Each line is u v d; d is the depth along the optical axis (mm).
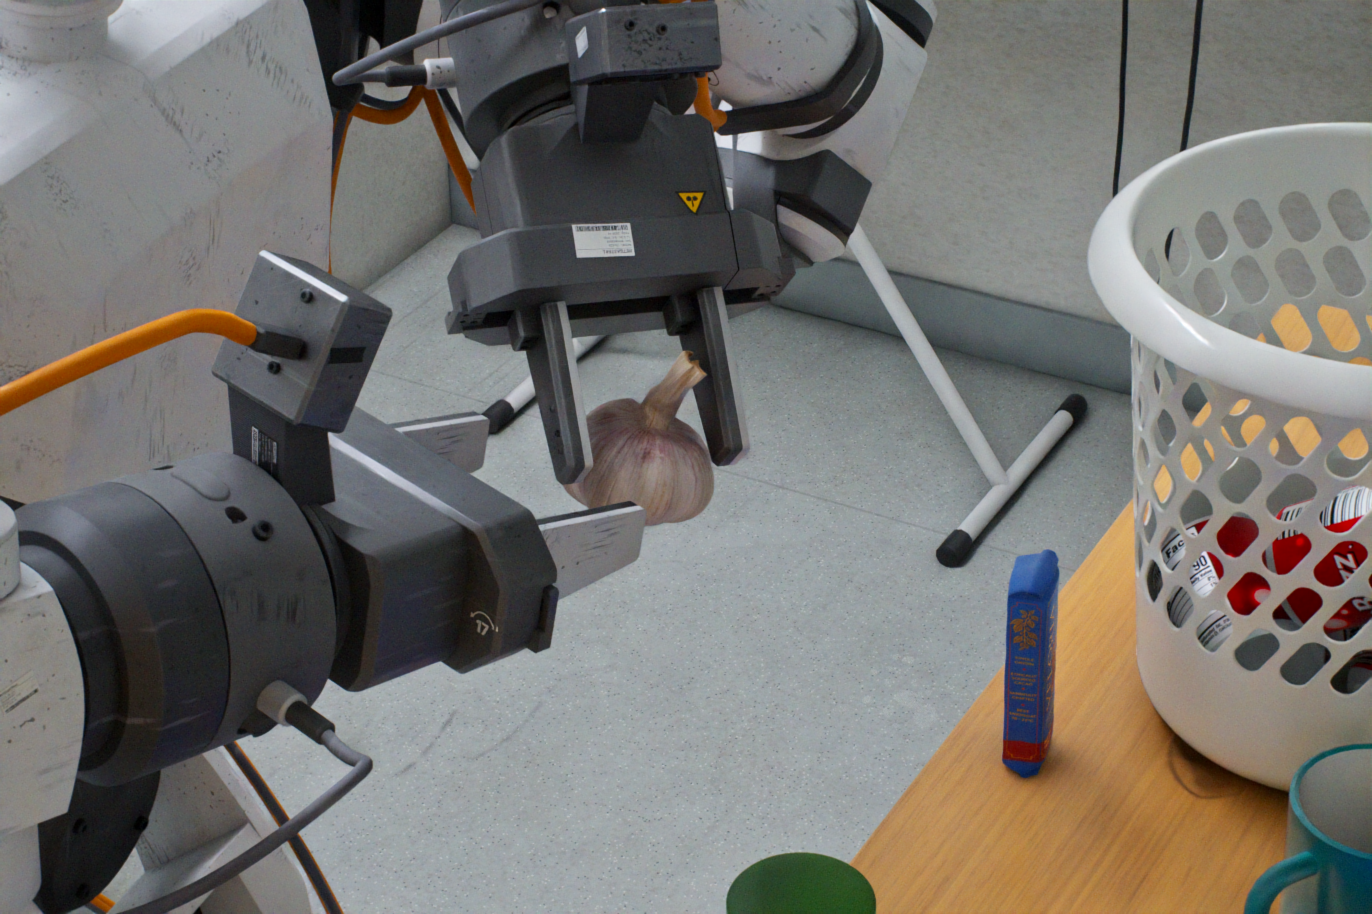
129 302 1081
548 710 2914
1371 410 1175
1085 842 1328
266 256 833
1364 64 3072
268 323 829
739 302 1014
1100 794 1358
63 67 1096
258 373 829
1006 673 1342
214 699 804
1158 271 3337
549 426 971
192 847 1450
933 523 3199
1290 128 1383
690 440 988
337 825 2762
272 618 813
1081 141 3304
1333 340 1731
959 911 1288
